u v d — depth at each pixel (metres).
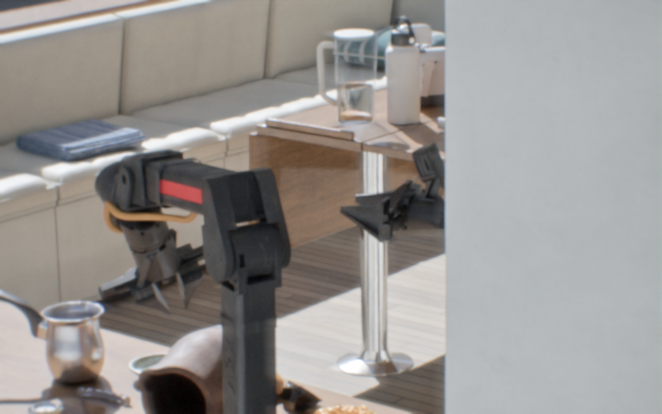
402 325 5.868
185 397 2.790
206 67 6.888
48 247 5.814
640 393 1.852
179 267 2.544
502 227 1.914
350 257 6.565
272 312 2.247
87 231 5.932
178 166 2.337
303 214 5.505
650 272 1.816
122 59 6.584
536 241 1.892
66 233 5.864
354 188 5.670
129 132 6.128
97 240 5.971
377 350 5.500
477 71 1.893
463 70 1.903
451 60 1.910
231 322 2.239
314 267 6.461
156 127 6.391
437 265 6.458
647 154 1.791
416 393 5.310
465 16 1.888
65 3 6.799
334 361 5.570
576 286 1.873
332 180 5.581
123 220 2.460
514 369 1.942
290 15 7.171
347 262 6.510
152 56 6.646
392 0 7.701
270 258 2.222
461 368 1.985
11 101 6.186
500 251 1.922
